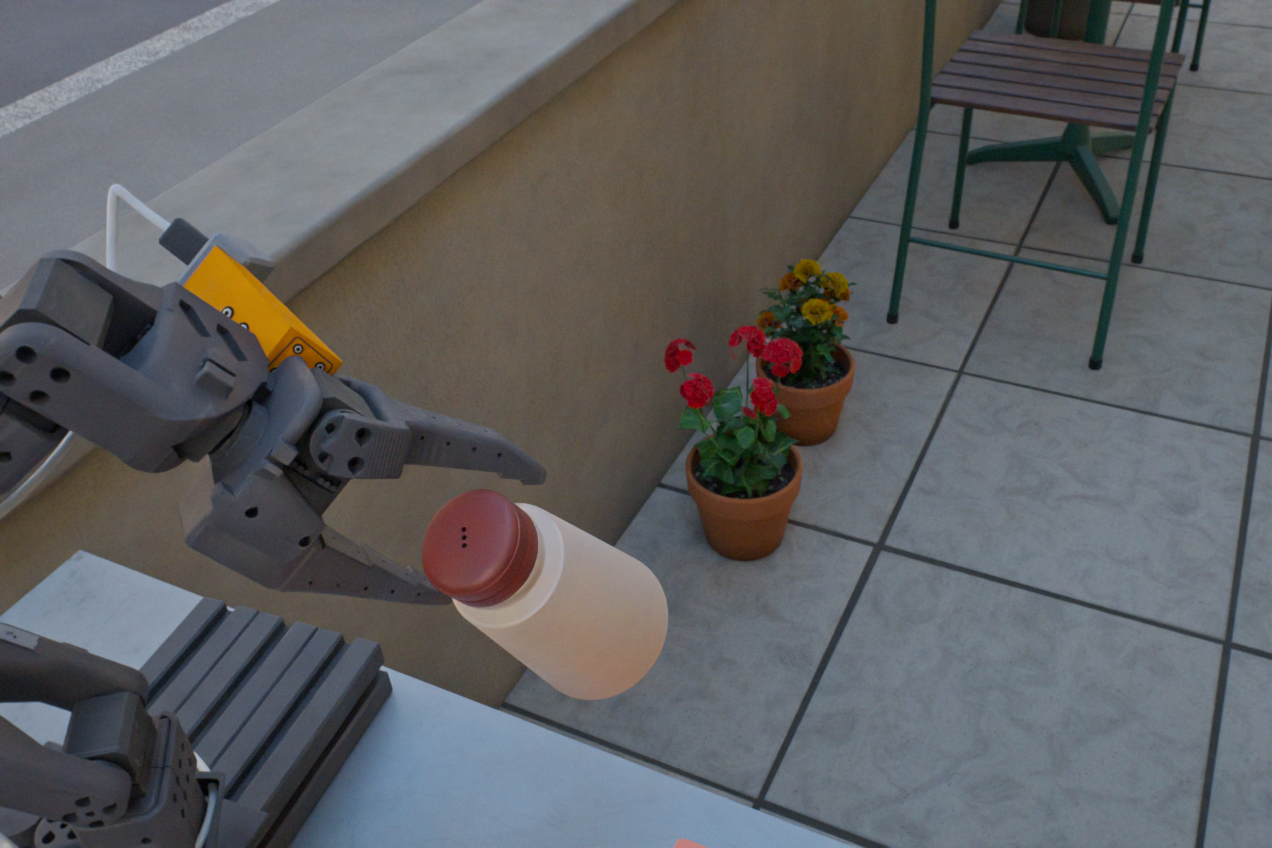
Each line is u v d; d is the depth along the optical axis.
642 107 1.604
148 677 0.638
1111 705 1.588
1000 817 1.464
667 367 1.750
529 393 1.503
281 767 0.587
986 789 1.497
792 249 2.366
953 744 1.553
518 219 1.378
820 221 2.498
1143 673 1.627
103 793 0.422
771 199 2.178
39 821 0.480
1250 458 1.970
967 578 1.788
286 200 1.077
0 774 0.404
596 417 1.705
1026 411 2.100
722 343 2.120
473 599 0.392
